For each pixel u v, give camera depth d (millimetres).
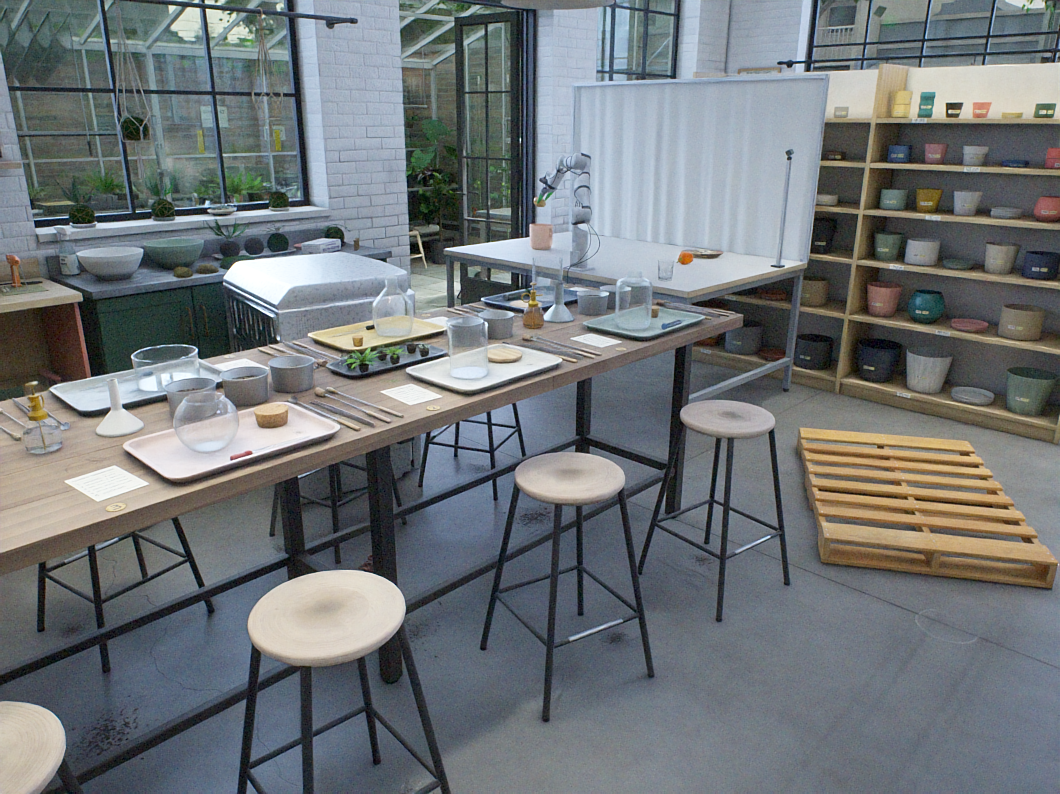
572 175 5954
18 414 2068
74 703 2368
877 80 4454
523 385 2305
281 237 4476
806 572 3062
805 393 5055
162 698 2390
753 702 2380
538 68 6060
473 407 2178
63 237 3807
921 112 4436
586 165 4669
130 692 2414
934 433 4418
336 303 3401
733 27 7419
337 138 4828
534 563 3119
